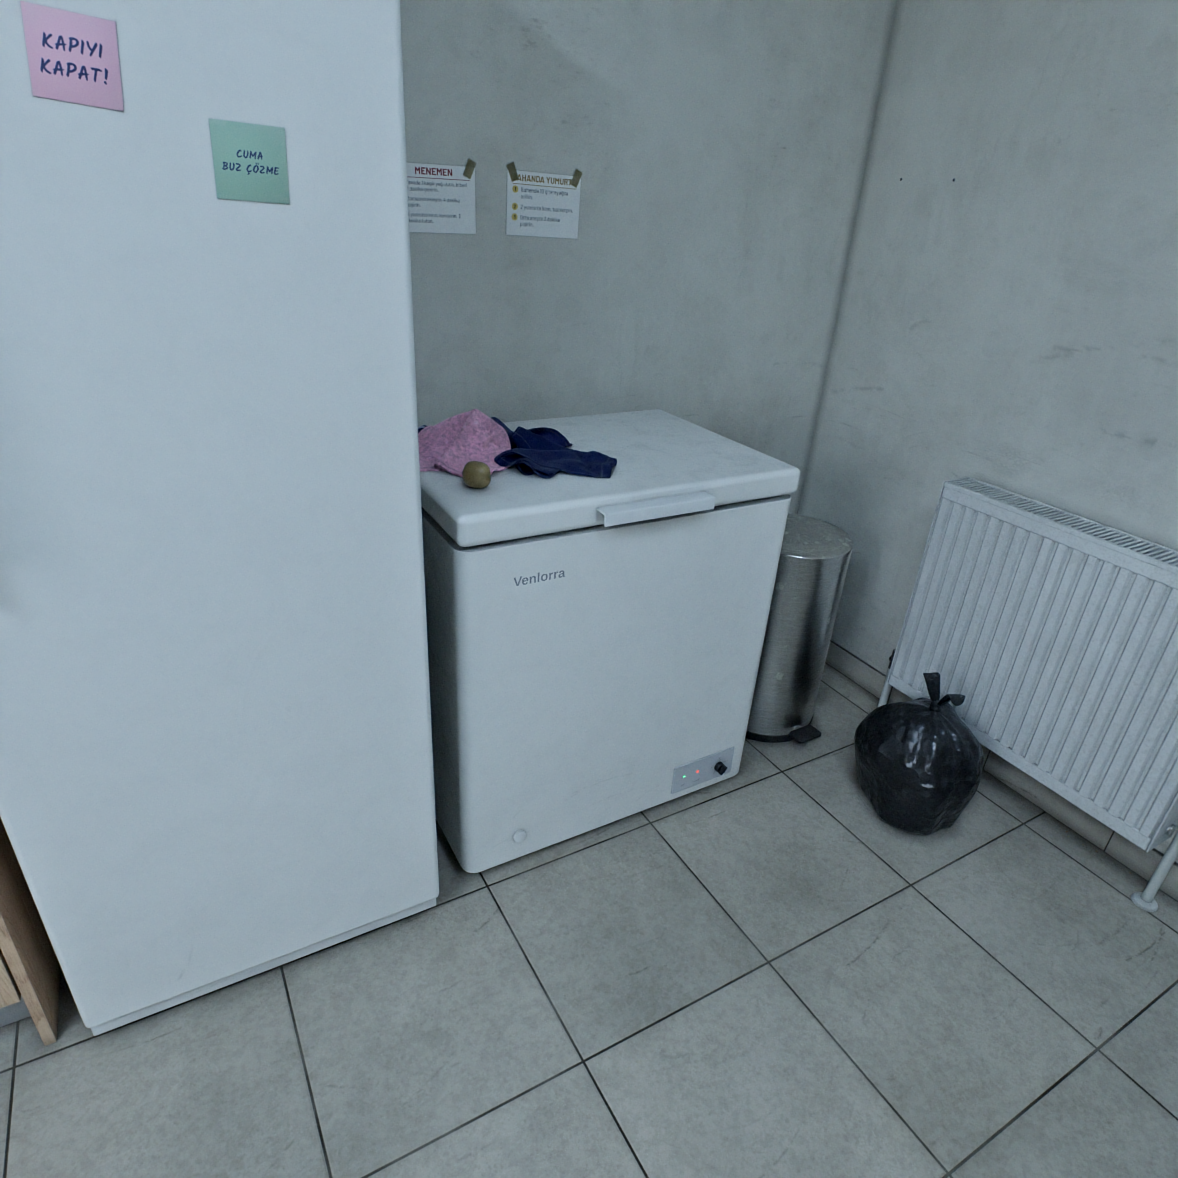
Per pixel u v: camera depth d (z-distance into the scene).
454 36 1.437
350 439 1.011
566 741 1.553
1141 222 1.511
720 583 1.581
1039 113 1.638
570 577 1.376
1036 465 1.787
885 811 1.832
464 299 1.660
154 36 0.744
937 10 1.789
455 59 1.454
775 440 2.307
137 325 0.840
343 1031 1.316
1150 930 1.603
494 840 1.573
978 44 1.722
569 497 1.322
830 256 2.111
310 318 0.924
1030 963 1.516
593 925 1.541
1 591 0.883
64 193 0.761
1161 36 1.425
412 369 1.014
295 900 1.300
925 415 2.021
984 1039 1.367
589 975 1.440
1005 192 1.732
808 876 1.687
